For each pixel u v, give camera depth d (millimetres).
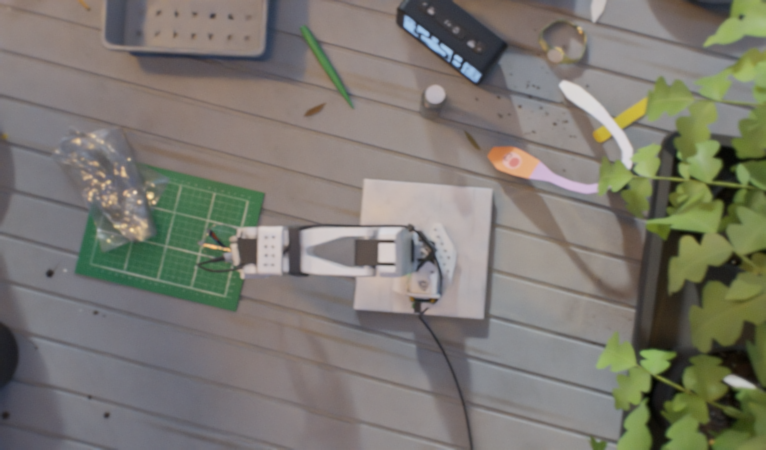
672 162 907
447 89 1012
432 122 1010
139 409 1001
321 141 1010
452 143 1009
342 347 1000
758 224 618
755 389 716
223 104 1013
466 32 931
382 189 990
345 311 1001
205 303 1000
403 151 1009
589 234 1004
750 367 866
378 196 989
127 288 1004
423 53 1014
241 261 780
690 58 1012
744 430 693
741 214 618
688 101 620
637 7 1015
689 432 642
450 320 1000
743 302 586
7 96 1017
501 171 1007
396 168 1008
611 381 996
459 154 1008
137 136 1012
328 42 1015
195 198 1005
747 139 602
